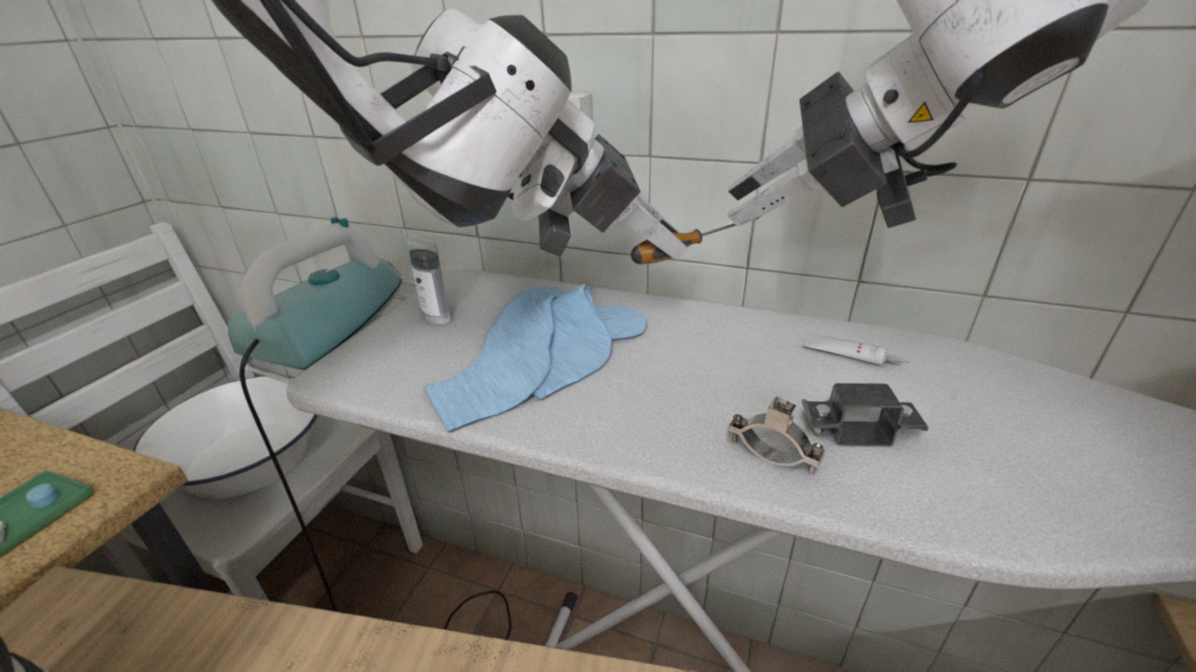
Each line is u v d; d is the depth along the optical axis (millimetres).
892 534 456
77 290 1044
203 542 977
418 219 977
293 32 300
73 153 1054
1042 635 972
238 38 916
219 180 1099
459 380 644
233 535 988
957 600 998
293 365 698
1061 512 470
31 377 990
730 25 664
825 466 522
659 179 791
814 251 767
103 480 711
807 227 754
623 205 588
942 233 701
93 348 1073
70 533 639
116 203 1134
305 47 309
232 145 1039
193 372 1342
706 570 871
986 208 670
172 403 1306
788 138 706
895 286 756
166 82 1016
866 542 460
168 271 1251
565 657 474
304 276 1157
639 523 1193
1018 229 670
